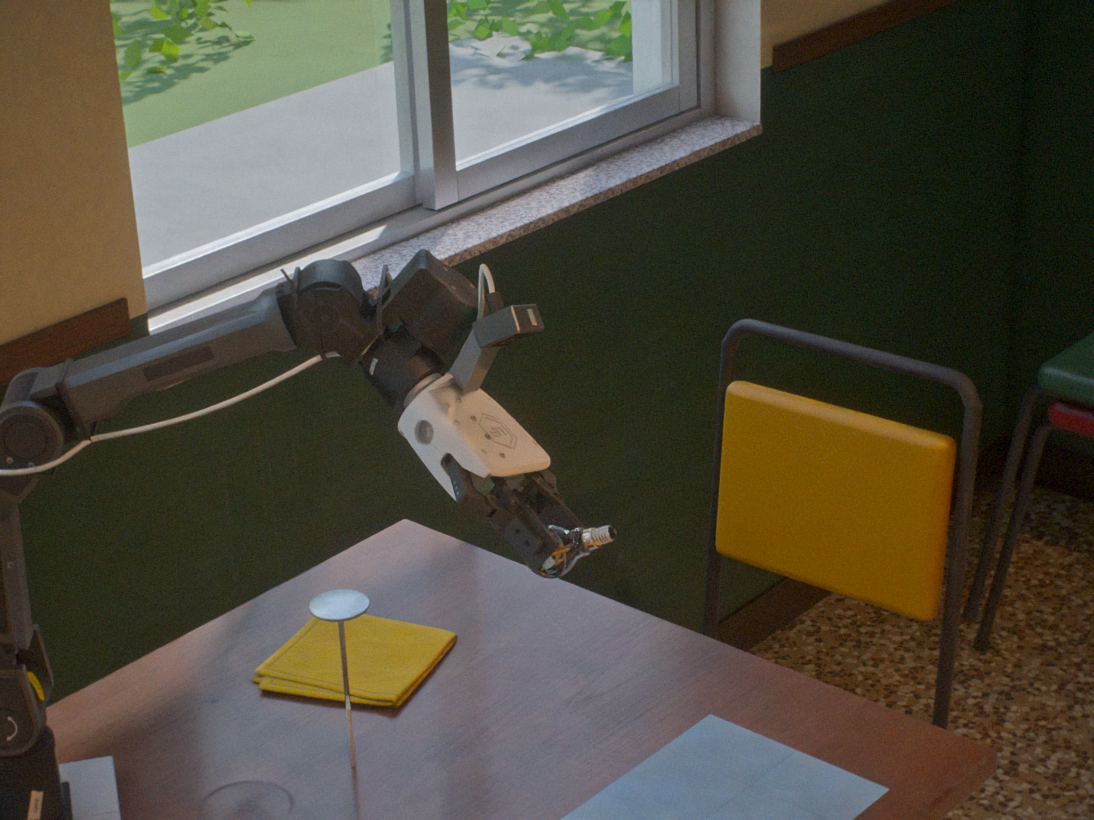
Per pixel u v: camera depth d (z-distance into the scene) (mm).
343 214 2962
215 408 1860
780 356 3614
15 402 1857
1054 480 4231
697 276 3383
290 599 2453
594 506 3332
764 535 2672
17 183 2391
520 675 2286
